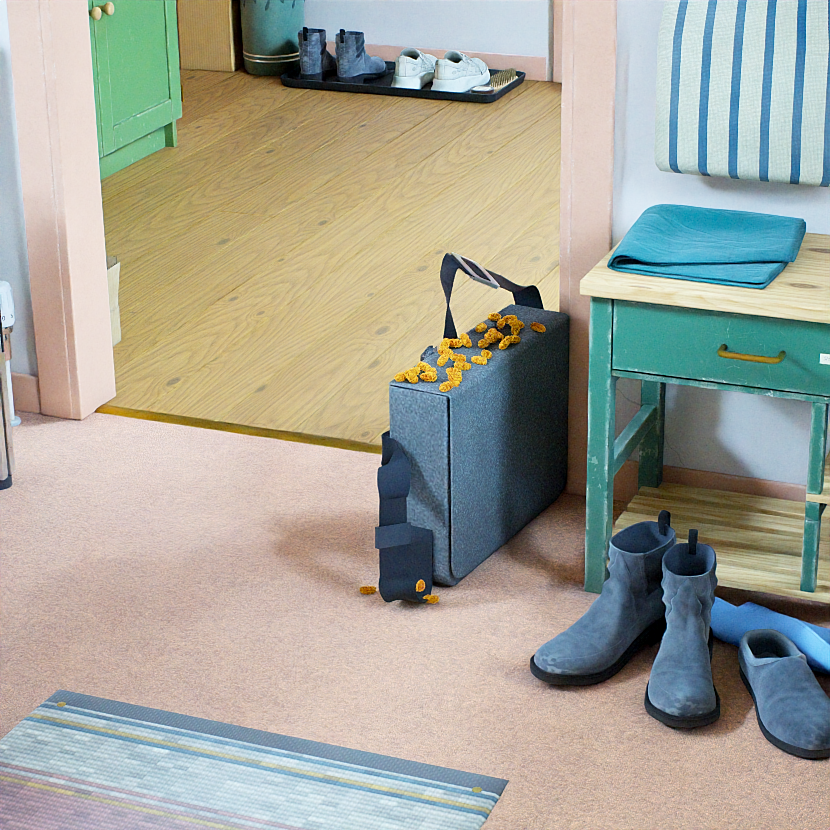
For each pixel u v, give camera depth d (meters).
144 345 4.170
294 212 5.006
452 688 2.888
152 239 4.821
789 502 3.302
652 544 3.014
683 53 3.077
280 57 6.304
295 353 4.117
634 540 3.008
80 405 3.797
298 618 3.085
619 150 3.242
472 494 3.148
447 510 3.106
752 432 3.330
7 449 3.516
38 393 3.824
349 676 2.923
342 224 4.911
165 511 3.439
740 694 2.861
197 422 3.782
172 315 4.334
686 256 2.991
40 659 2.979
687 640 2.848
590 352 3.003
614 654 2.907
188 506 3.456
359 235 4.829
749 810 2.596
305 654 2.983
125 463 3.624
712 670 2.924
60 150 3.615
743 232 3.088
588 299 3.338
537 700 2.854
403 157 5.453
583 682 2.876
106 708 2.841
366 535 3.344
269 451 3.665
